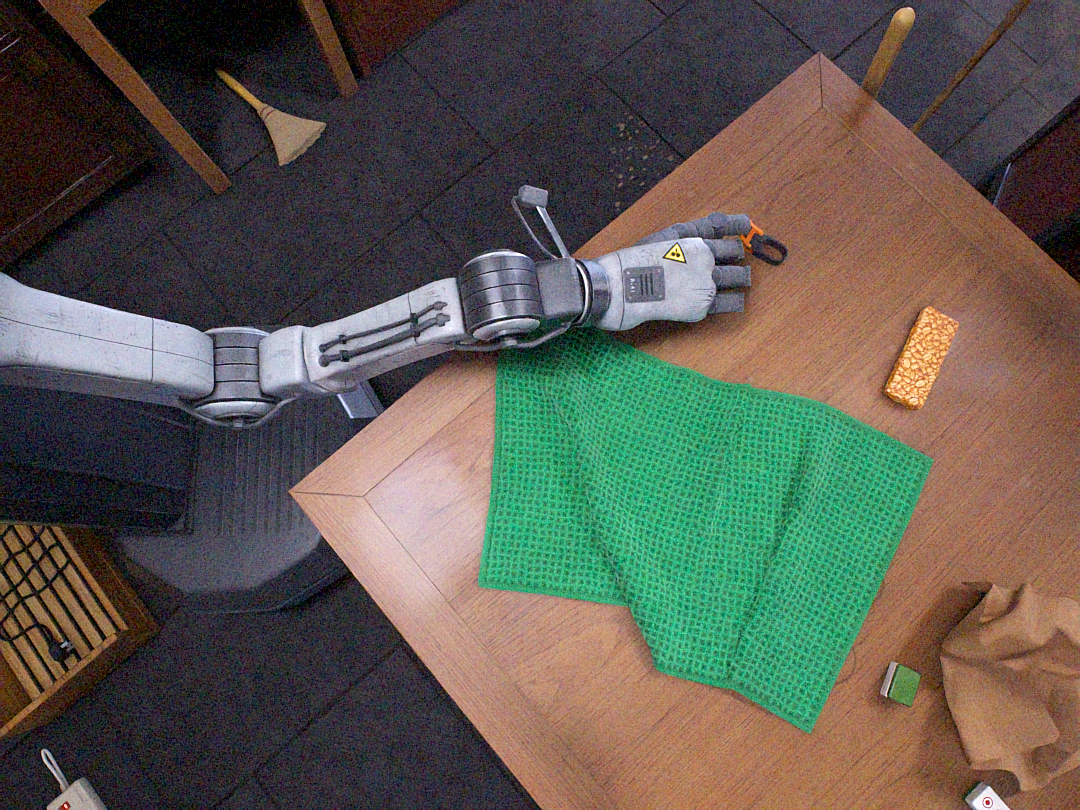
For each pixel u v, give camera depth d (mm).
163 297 1608
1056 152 1294
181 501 1210
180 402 682
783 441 741
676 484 732
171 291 1611
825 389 757
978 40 1738
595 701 687
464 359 771
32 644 1387
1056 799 657
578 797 667
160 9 1671
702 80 1718
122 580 1428
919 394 739
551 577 713
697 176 818
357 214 1647
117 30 1635
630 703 686
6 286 522
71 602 1390
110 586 1374
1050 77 1711
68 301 568
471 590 714
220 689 1407
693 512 720
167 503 1163
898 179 814
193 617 1441
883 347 767
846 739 675
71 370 565
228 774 1369
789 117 835
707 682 687
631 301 643
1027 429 743
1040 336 767
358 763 1371
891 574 711
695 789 667
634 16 1766
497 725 683
